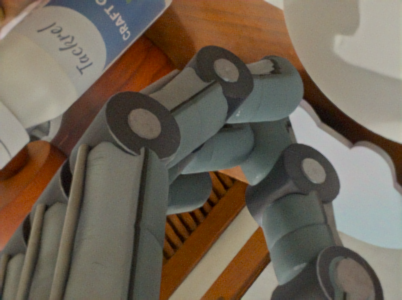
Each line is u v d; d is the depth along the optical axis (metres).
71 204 0.124
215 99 0.148
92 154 0.130
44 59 0.334
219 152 0.174
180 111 0.140
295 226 0.172
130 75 0.408
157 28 0.416
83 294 0.110
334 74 0.186
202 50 0.155
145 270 0.115
